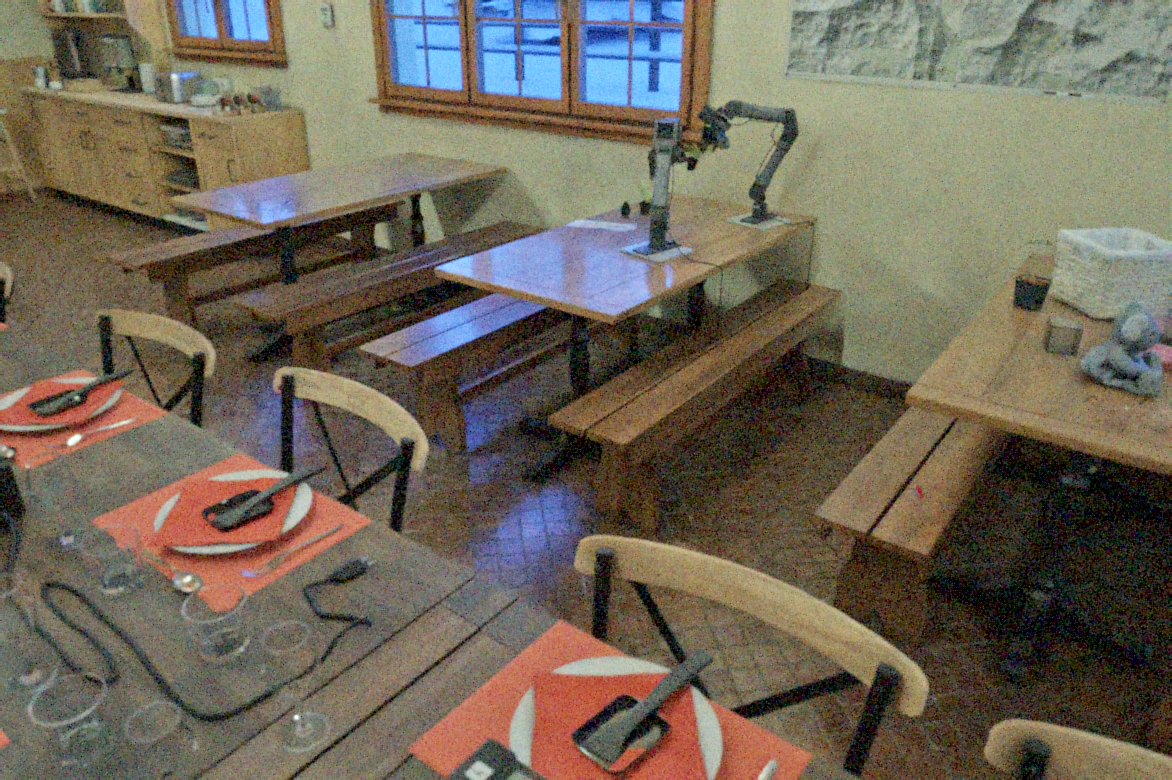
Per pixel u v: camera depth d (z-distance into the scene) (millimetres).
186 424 1799
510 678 1142
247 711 1085
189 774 996
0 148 7128
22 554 1381
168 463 1651
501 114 4376
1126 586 2515
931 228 3349
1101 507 2904
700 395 2709
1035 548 2689
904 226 3411
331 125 5362
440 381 3151
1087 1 2784
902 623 2284
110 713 1079
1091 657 2244
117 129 6002
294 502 1494
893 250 3471
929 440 2408
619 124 4017
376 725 1068
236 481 1551
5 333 2267
